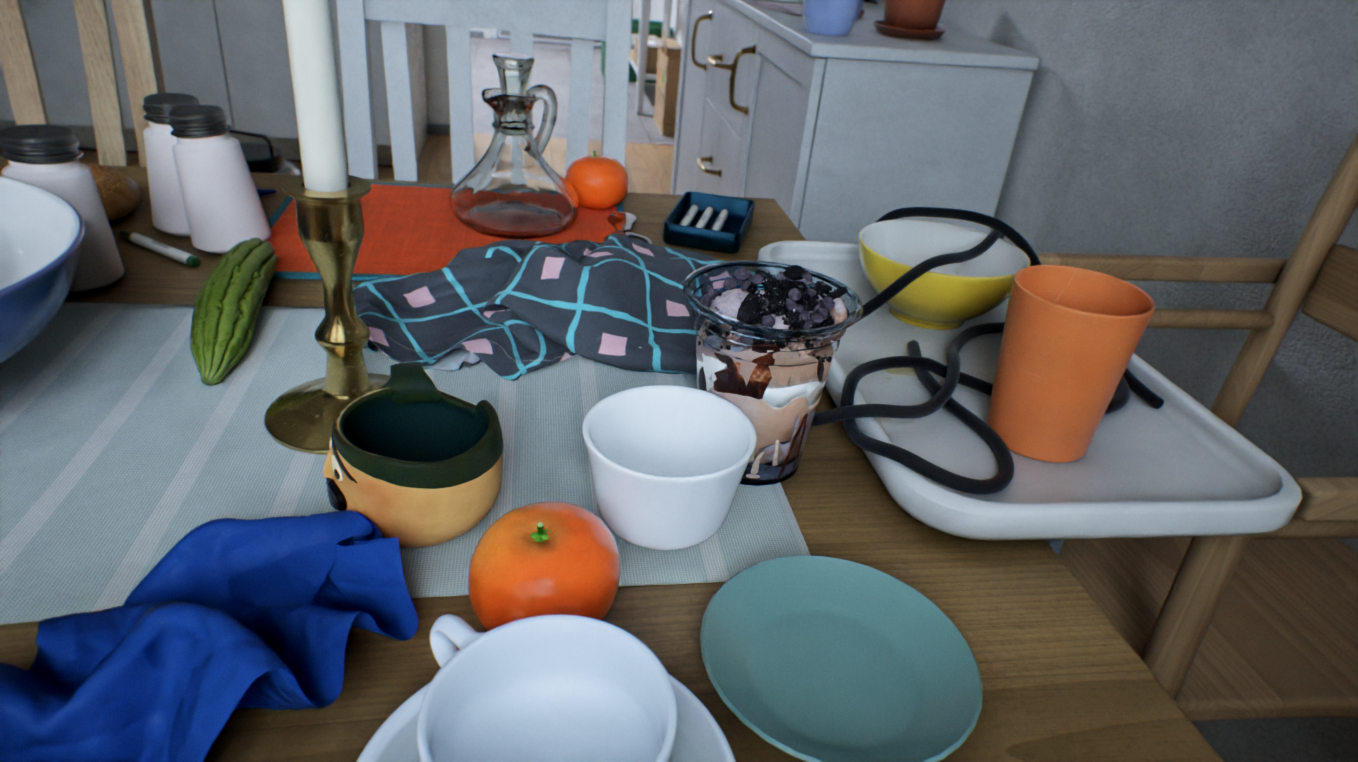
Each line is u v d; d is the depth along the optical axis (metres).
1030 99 1.595
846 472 0.523
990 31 1.736
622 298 0.619
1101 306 0.536
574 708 0.325
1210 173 1.182
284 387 0.549
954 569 0.454
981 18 1.771
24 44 1.214
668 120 4.348
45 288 0.451
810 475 0.516
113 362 0.557
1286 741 1.073
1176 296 1.239
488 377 0.582
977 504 0.457
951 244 0.738
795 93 1.623
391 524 0.398
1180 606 0.577
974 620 0.423
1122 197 1.350
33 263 0.538
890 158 1.592
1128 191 1.337
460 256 0.702
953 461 0.517
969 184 1.642
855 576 0.418
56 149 0.596
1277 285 0.855
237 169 0.697
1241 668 0.648
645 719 0.312
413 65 3.430
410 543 0.407
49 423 0.495
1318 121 1.031
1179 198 1.236
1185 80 1.229
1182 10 1.238
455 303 0.658
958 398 0.587
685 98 2.752
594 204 0.883
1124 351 0.490
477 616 0.369
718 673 0.357
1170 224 1.252
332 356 0.502
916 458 0.476
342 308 0.491
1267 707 0.624
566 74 5.525
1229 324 0.852
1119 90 1.361
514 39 1.319
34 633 0.369
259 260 0.634
